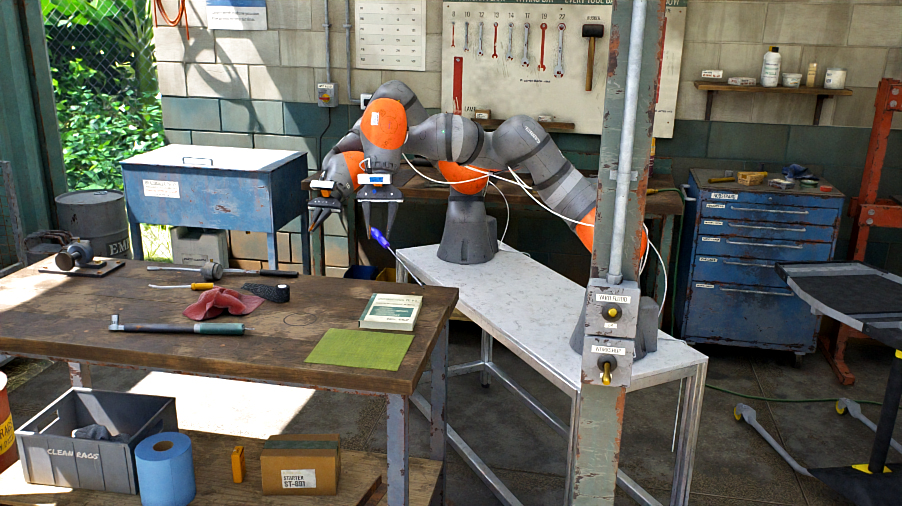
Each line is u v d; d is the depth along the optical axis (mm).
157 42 4467
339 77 4337
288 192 4140
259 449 2767
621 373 1314
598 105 4084
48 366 3825
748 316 3840
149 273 2644
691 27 3913
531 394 3641
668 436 3312
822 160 4002
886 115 3554
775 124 3990
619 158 1224
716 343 3920
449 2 4057
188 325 2174
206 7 4341
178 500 2429
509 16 4023
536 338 2449
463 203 3127
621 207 1241
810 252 3684
